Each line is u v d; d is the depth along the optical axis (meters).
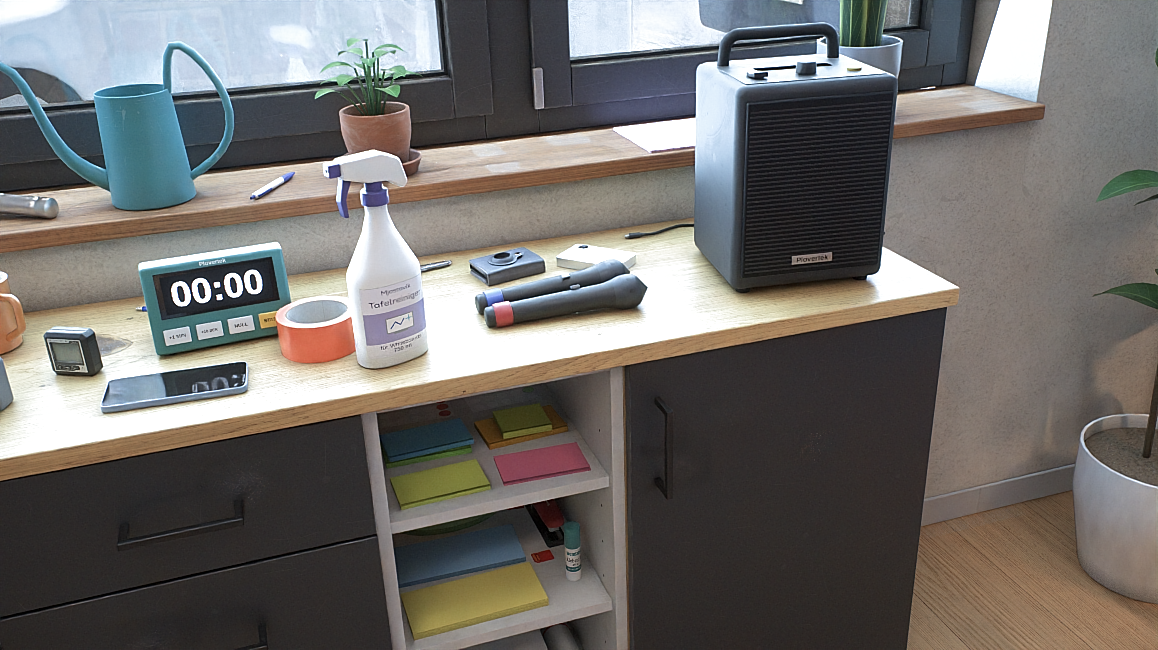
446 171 1.673
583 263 1.594
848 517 1.604
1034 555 2.198
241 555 1.292
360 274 1.259
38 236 1.466
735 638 1.625
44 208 1.491
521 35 1.807
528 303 1.414
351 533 1.331
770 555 1.582
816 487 1.559
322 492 1.295
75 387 1.294
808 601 1.646
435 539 1.699
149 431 1.186
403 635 1.443
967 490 2.302
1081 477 2.069
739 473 1.500
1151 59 2.013
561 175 1.682
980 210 2.022
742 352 1.420
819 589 1.643
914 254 2.012
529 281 1.567
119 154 1.500
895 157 1.912
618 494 1.470
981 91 2.064
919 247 2.009
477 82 1.791
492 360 1.322
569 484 1.452
